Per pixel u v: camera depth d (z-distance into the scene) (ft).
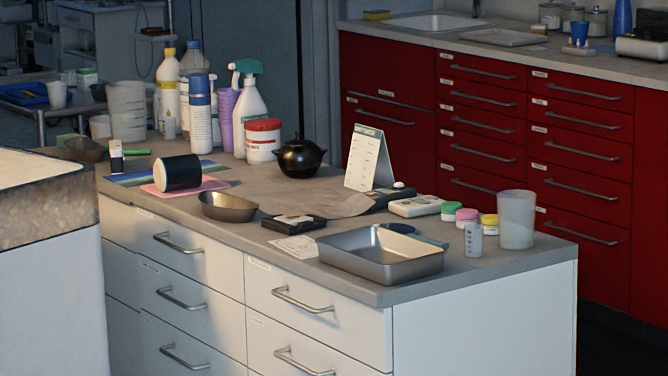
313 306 9.626
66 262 10.416
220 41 25.730
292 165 11.587
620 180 15.717
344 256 9.291
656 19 15.999
